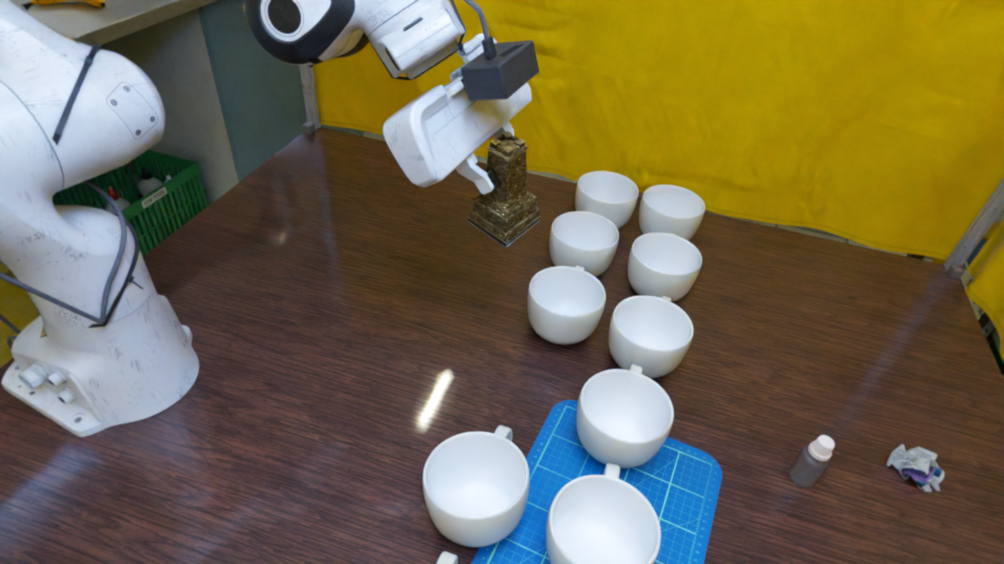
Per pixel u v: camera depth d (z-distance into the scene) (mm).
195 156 2087
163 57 1870
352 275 960
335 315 890
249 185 1129
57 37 553
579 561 630
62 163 544
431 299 933
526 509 679
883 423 819
